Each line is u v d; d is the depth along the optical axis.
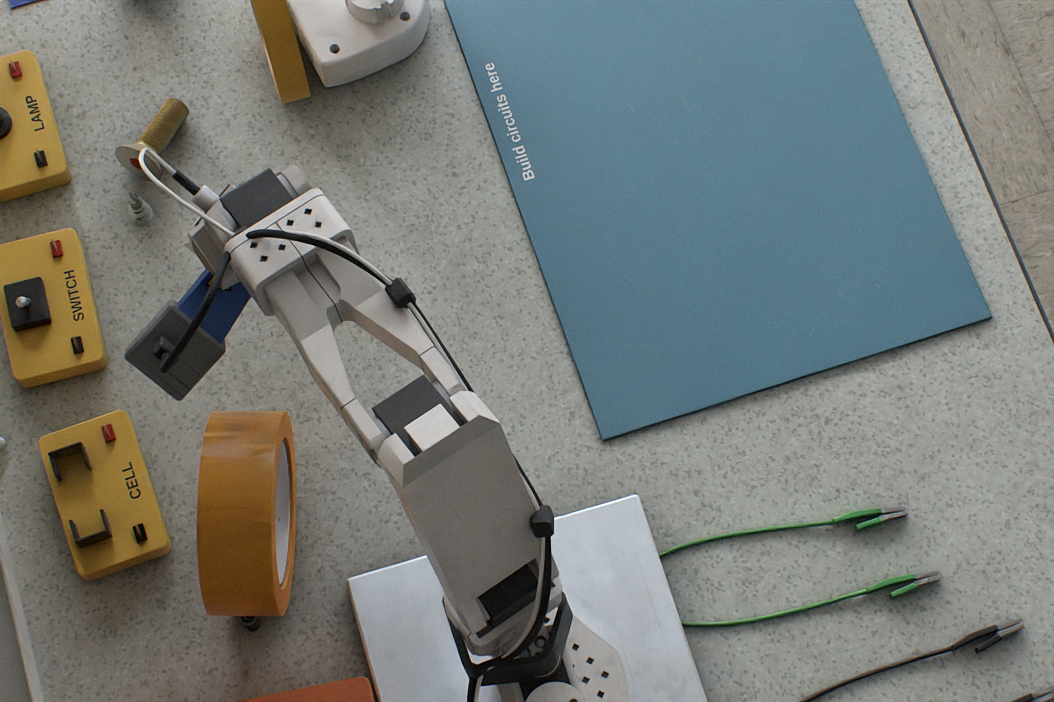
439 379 0.915
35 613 1.128
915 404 1.169
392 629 1.109
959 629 1.125
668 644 1.106
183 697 1.112
